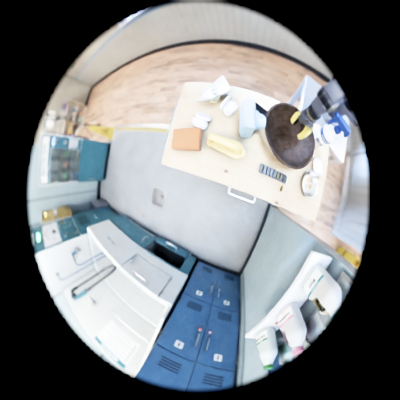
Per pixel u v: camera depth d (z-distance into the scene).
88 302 0.693
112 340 0.491
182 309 0.751
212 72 1.200
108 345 0.415
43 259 0.366
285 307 0.271
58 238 0.658
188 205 1.516
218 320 0.701
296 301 0.262
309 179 0.360
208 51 1.141
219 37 0.927
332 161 0.410
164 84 1.422
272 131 0.376
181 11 0.508
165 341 0.444
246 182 0.459
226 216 1.394
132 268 0.933
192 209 1.506
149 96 1.520
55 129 1.506
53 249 0.523
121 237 1.262
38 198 0.635
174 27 0.797
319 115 0.144
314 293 0.174
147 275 0.940
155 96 1.488
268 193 0.436
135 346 0.566
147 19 0.565
